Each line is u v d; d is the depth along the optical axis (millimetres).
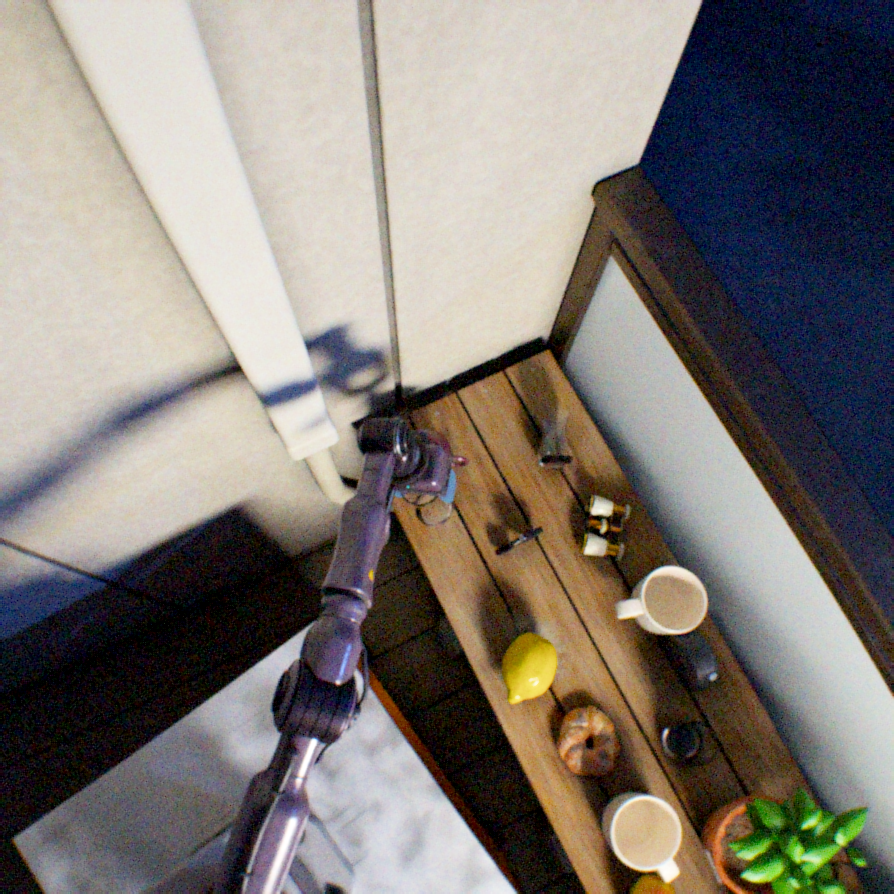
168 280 728
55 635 1564
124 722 1792
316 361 1024
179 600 1780
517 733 1124
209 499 1293
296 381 911
